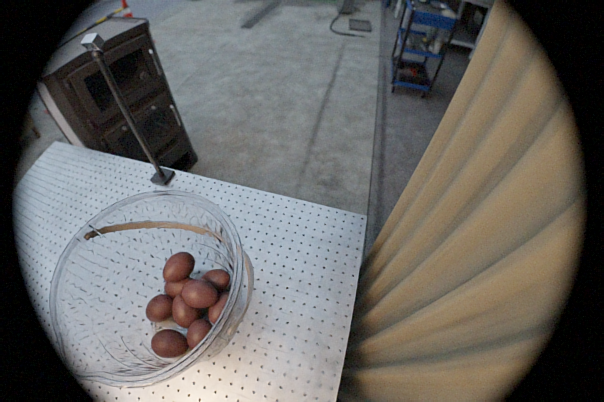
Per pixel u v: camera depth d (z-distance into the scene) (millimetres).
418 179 533
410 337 404
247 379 482
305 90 2469
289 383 480
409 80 2351
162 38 3378
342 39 3336
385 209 1618
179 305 502
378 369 473
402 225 559
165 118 1516
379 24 3834
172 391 459
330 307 575
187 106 2277
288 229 698
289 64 2812
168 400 448
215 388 469
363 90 2500
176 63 2840
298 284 607
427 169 501
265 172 1791
